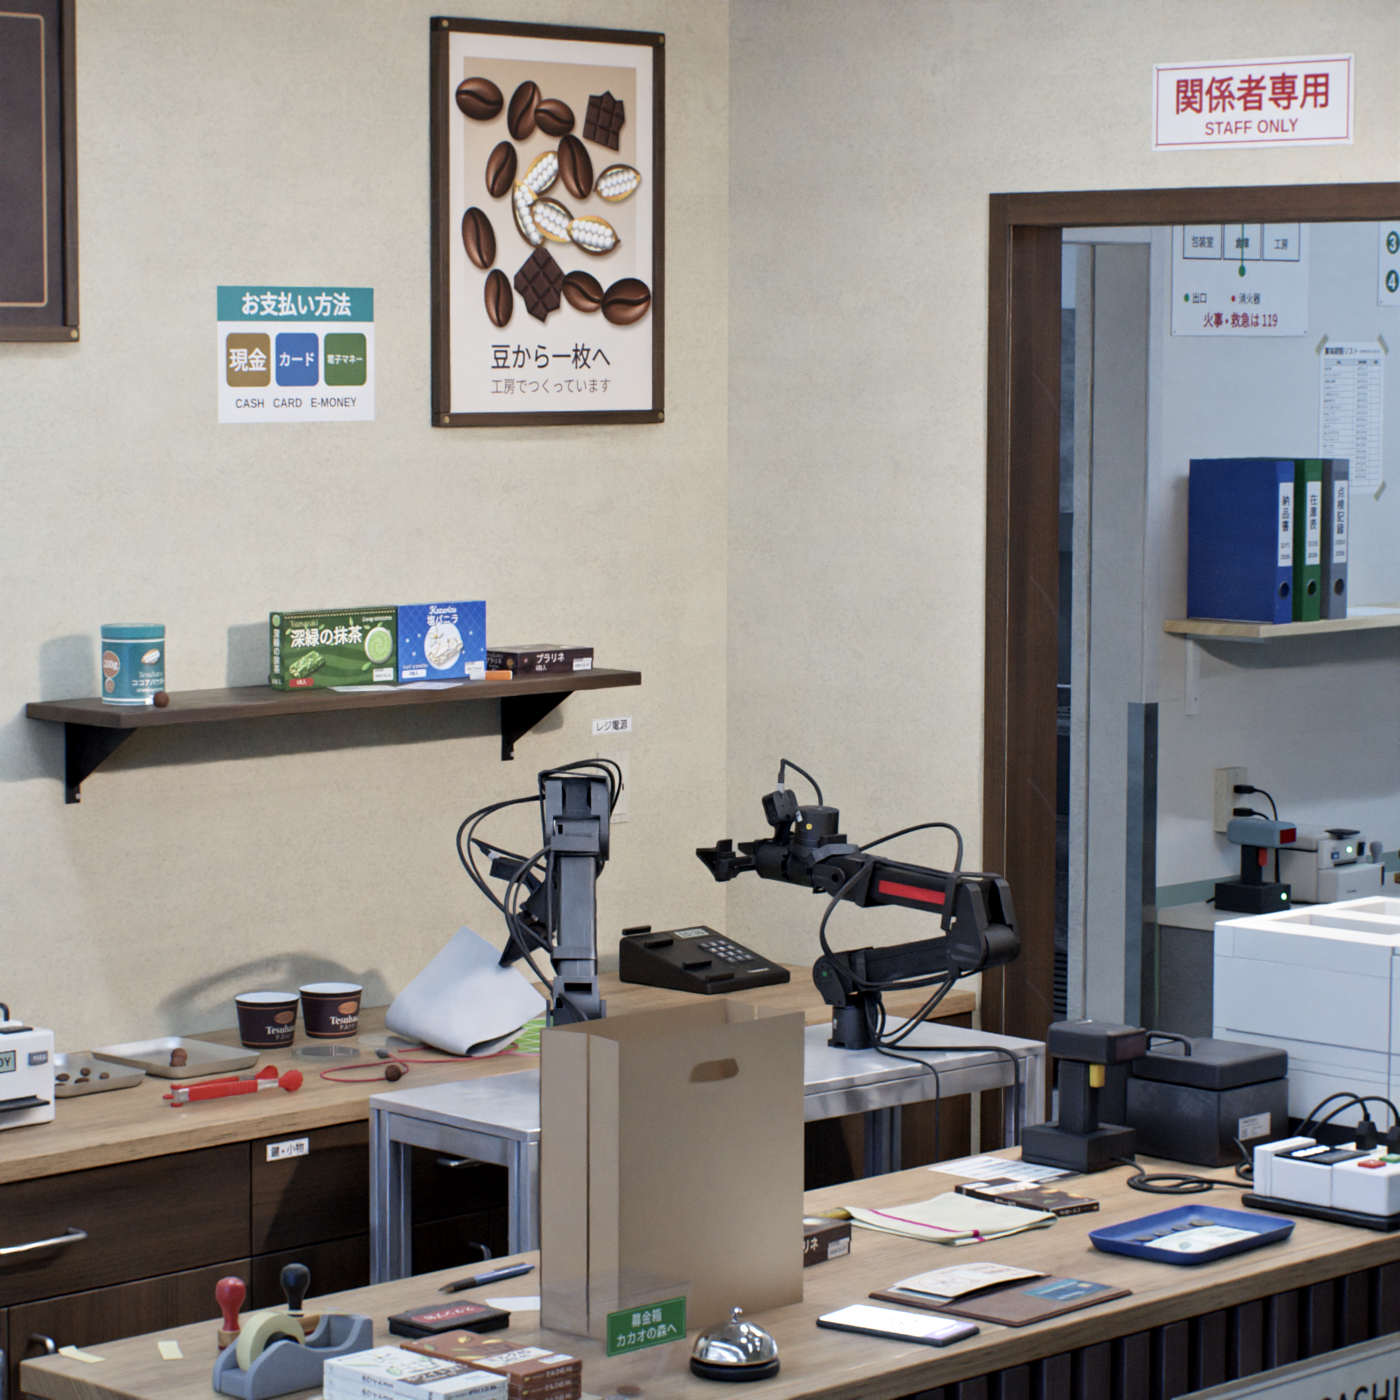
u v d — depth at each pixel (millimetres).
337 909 6175
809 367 6569
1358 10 5788
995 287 6277
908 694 6468
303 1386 3776
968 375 6337
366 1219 5522
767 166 6604
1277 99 5892
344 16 6063
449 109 6192
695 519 6667
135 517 5851
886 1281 4221
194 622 5940
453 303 6237
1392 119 5760
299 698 5810
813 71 6520
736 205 6658
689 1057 3988
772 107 6588
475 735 6352
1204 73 5979
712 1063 4172
